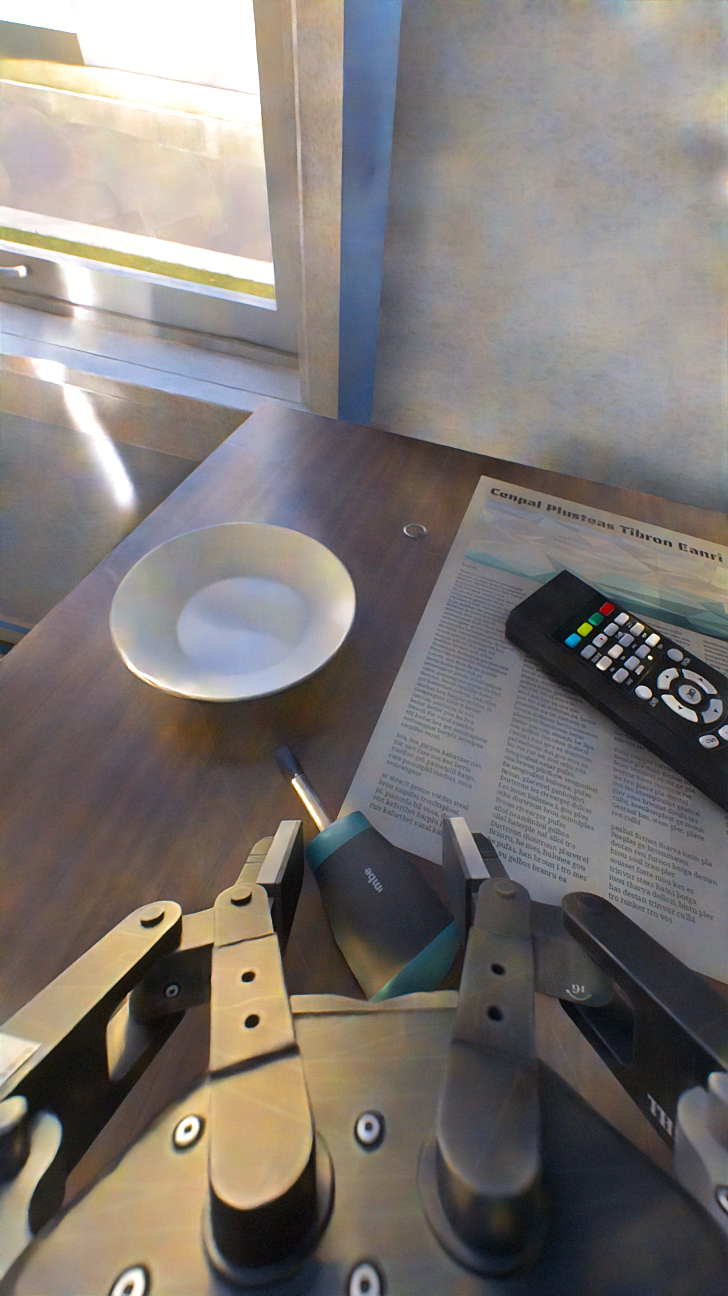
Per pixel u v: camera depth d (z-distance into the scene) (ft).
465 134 0.985
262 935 0.285
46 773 0.559
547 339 1.226
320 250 1.181
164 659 0.617
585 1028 0.312
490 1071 0.191
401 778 0.600
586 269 1.098
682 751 0.610
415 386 1.409
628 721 0.653
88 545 2.509
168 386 1.527
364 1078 0.215
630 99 0.892
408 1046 0.230
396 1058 0.224
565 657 0.681
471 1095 0.182
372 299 1.218
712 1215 0.171
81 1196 0.174
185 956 0.315
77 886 0.490
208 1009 0.440
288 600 0.739
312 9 0.891
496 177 1.021
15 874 0.491
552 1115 0.199
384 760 0.613
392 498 0.987
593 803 0.606
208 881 0.506
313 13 0.895
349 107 0.965
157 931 0.310
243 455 1.029
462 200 1.065
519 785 0.611
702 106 0.876
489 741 0.647
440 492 1.019
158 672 0.584
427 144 1.011
